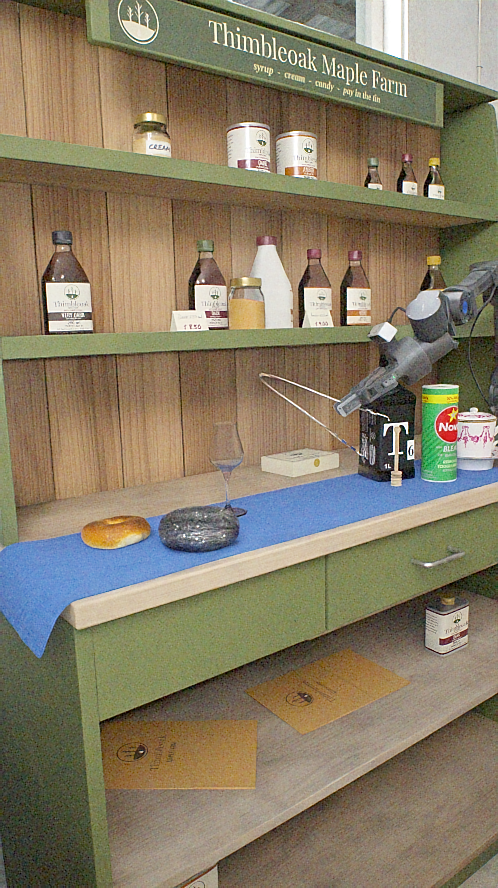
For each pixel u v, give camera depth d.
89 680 0.774
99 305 1.215
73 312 1.077
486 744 1.723
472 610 1.715
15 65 1.076
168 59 1.079
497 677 1.383
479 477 1.273
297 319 1.506
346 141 1.532
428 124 1.472
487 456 1.336
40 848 1.006
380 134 1.595
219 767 1.117
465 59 1.778
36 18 1.086
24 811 1.054
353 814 1.489
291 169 1.323
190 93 1.275
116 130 1.194
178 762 1.137
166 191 1.207
